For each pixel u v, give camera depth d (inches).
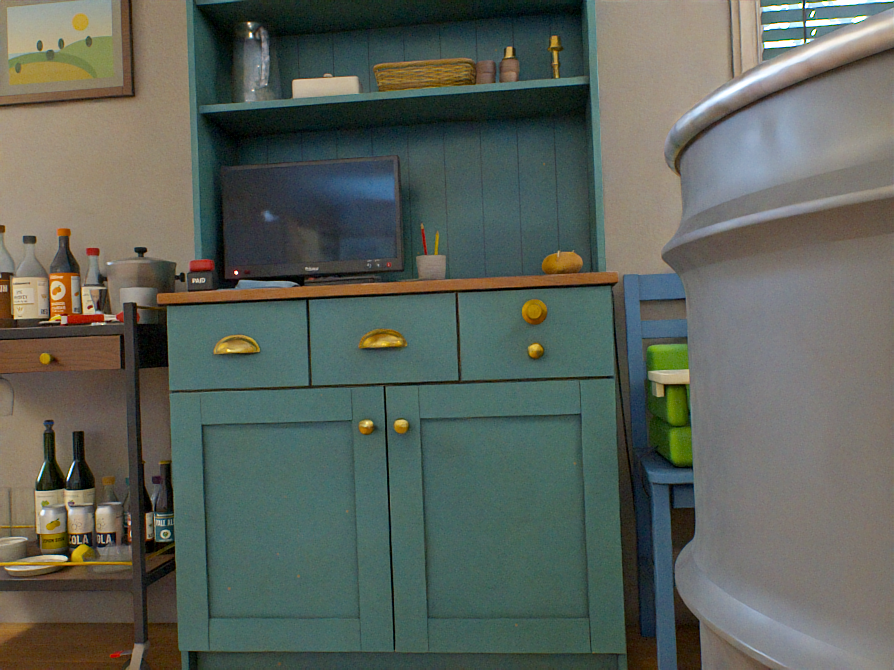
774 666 17.40
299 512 71.70
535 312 67.97
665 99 84.89
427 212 87.31
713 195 20.28
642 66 85.19
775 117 17.74
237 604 72.32
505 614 69.49
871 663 15.73
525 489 69.36
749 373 18.95
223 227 82.38
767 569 18.54
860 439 15.99
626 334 83.12
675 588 84.17
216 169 84.00
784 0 85.24
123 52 91.27
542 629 68.81
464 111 83.33
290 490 71.81
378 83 80.12
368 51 88.19
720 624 19.53
